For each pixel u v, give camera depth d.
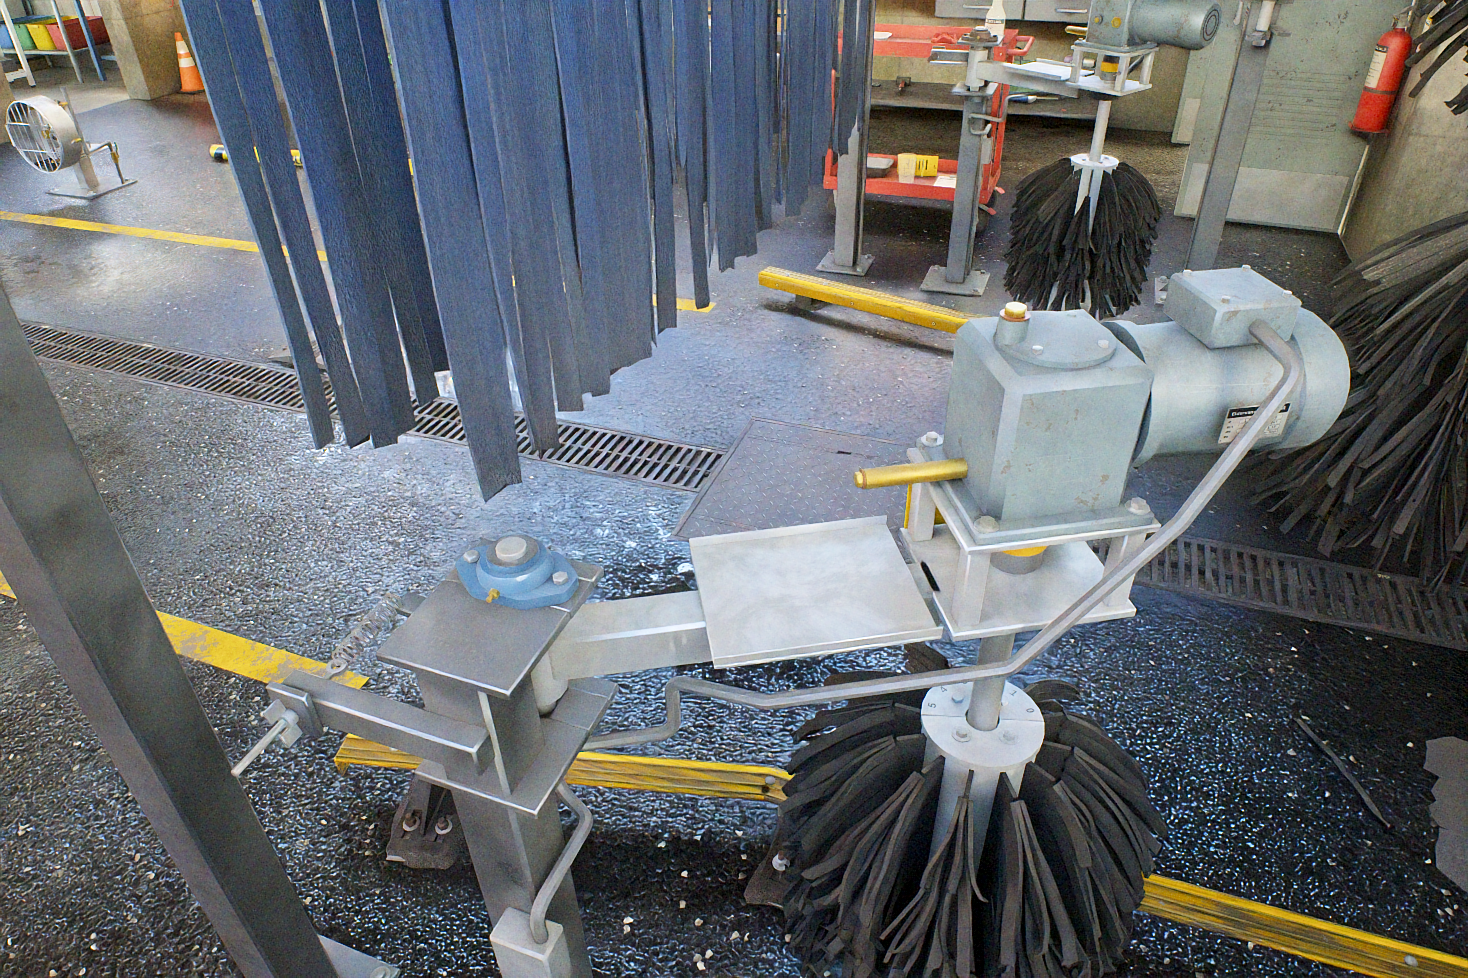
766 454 2.986
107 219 5.103
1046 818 1.188
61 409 3.342
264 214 1.401
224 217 5.059
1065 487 0.935
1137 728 2.047
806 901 1.272
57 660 1.075
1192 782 1.926
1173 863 1.775
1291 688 2.127
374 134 1.574
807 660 2.242
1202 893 1.605
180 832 1.229
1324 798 1.882
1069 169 3.282
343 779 1.983
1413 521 2.623
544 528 2.694
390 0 1.112
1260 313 0.893
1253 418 0.869
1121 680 2.163
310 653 2.297
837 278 4.140
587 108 1.596
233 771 0.889
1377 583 2.441
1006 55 4.114
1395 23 3.750
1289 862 1.767
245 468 2.990
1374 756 1.963
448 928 1.704
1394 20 3.748
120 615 1.060
